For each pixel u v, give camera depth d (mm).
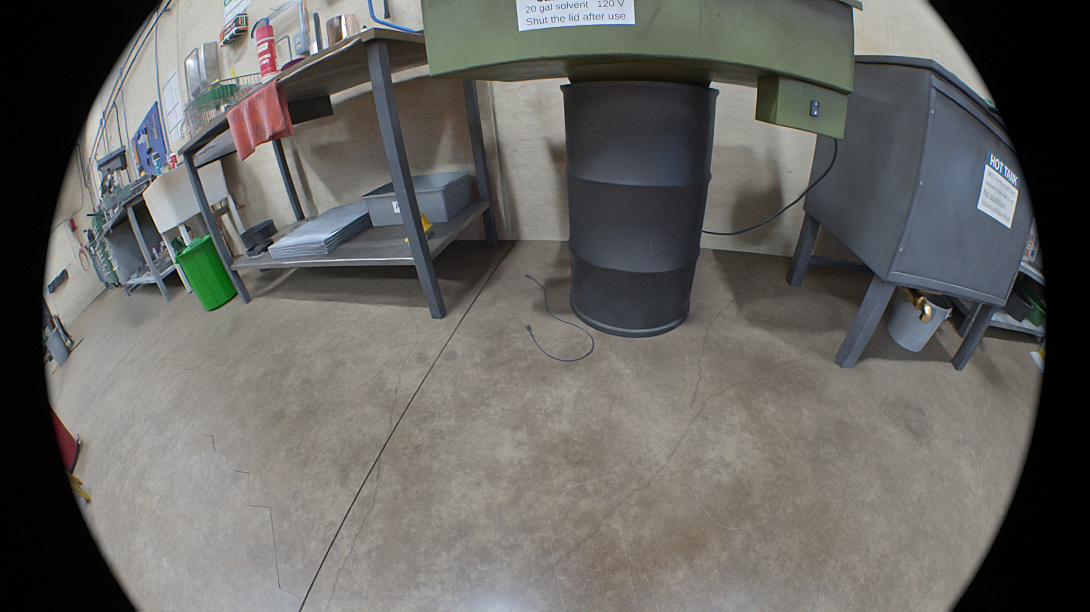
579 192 784
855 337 682
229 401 795
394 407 781
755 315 969
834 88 371
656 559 464
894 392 629
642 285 832
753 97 944
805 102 419
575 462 639
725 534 476
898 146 427
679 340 907
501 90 1142
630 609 401
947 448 431
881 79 404
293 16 933
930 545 281
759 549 438
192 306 1424
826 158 757
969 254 399
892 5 406
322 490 586
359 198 1570
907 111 357
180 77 1085
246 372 908
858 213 638
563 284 1194
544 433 701
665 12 384
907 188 430
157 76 1010
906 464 459
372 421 745
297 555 458
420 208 1175
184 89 1152
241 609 324
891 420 566
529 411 753
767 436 624
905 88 334
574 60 508
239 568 398
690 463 606
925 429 505
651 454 635
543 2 410
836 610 293
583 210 799
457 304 1140
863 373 709
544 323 1017
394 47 682
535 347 931
